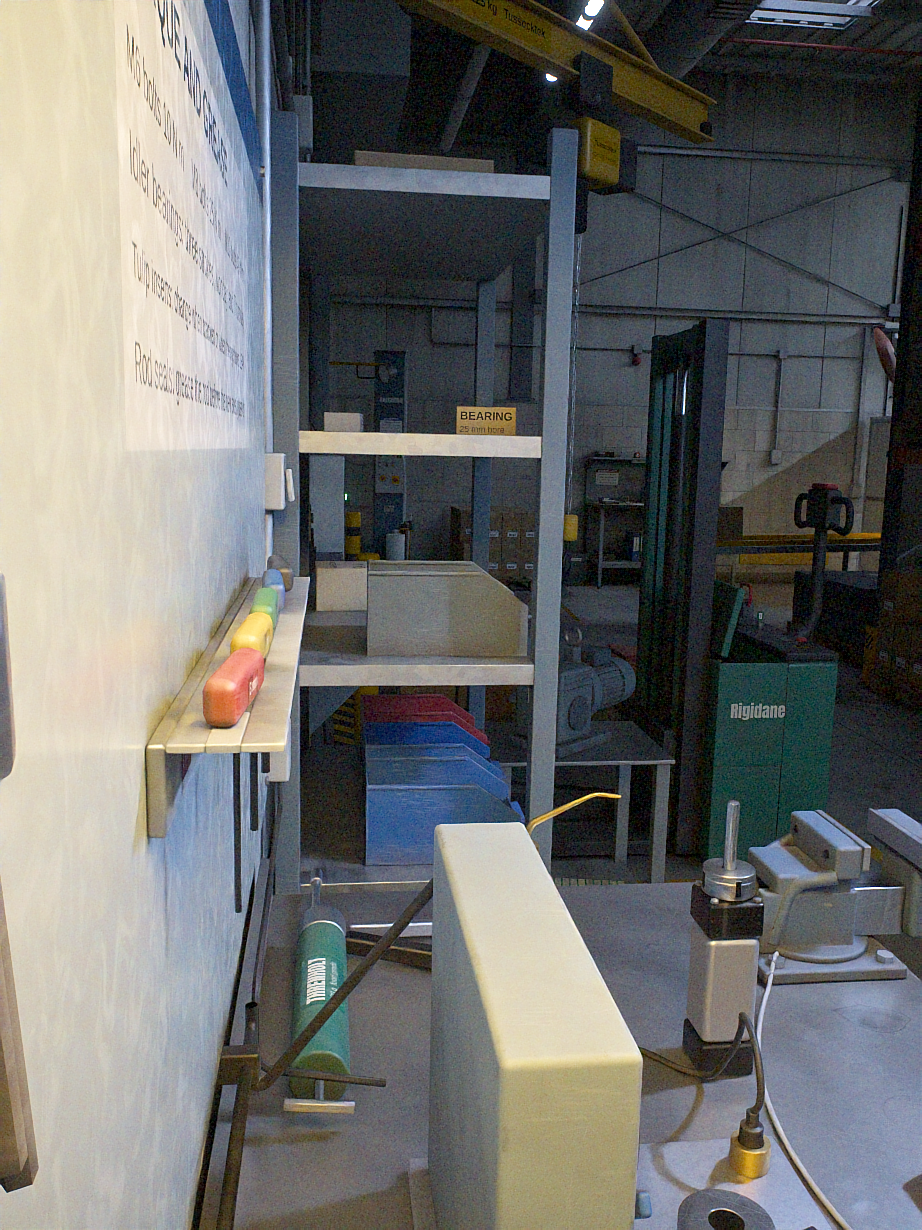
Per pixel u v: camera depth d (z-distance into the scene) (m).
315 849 1.643
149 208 0.435
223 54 0.734
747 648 4.030
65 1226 0.299
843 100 11.654
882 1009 1.127
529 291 11.545
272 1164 0.863
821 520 3.956
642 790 4.103
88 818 0.327
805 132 11.658
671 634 3.983
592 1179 0.506
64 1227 0.298
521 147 2.758
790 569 12.449
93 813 0.334
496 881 0.695
